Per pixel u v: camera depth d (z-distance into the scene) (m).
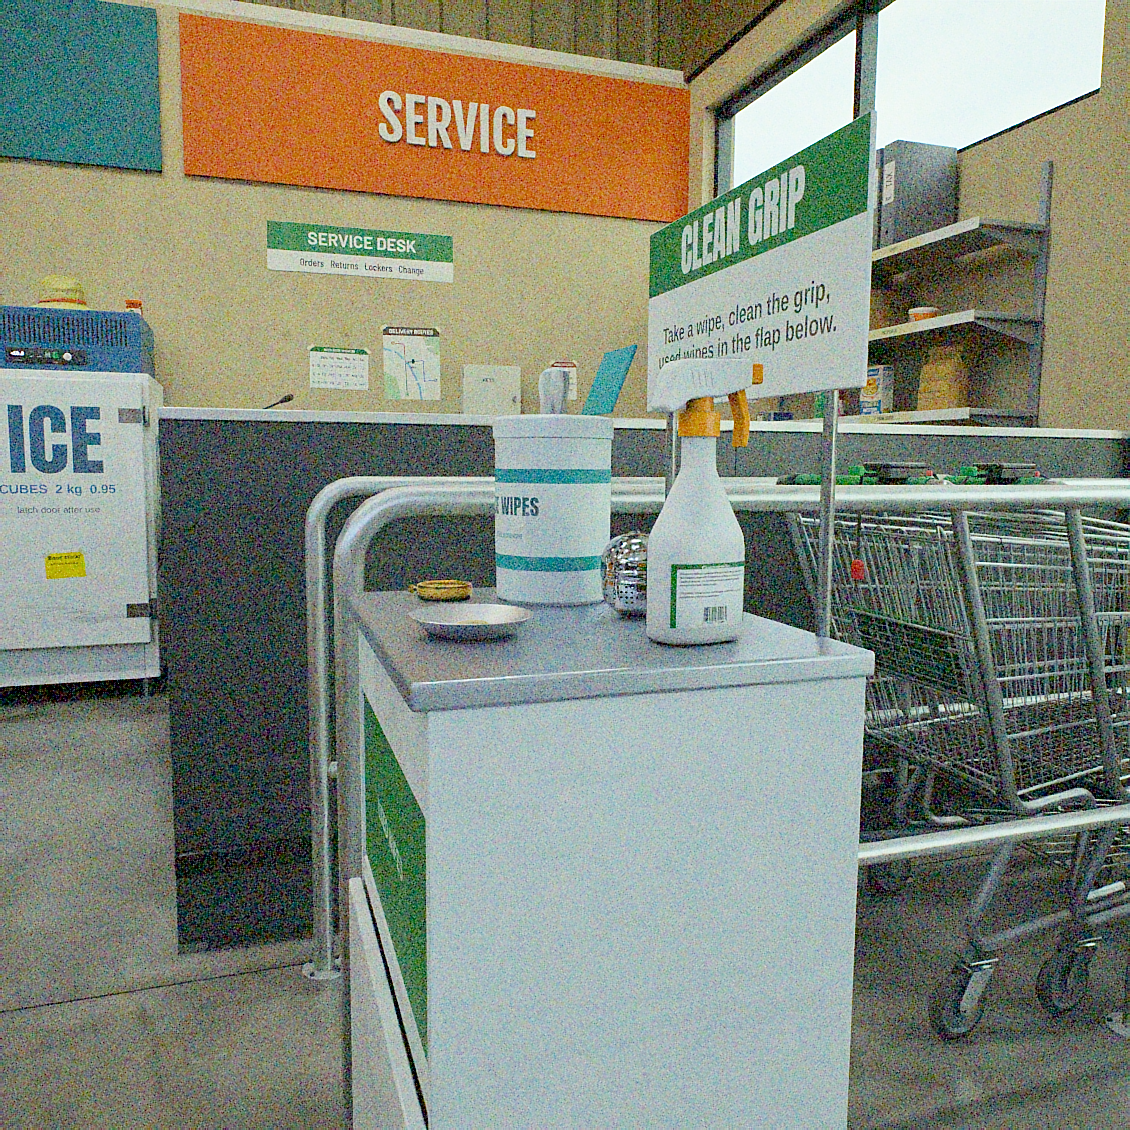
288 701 1.975
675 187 5.283
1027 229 2.895
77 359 3.849
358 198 4.764
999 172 3.122
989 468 1.728
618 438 2.156
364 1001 0.888
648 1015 0.677
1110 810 1.633
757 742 0.684
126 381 3.823
